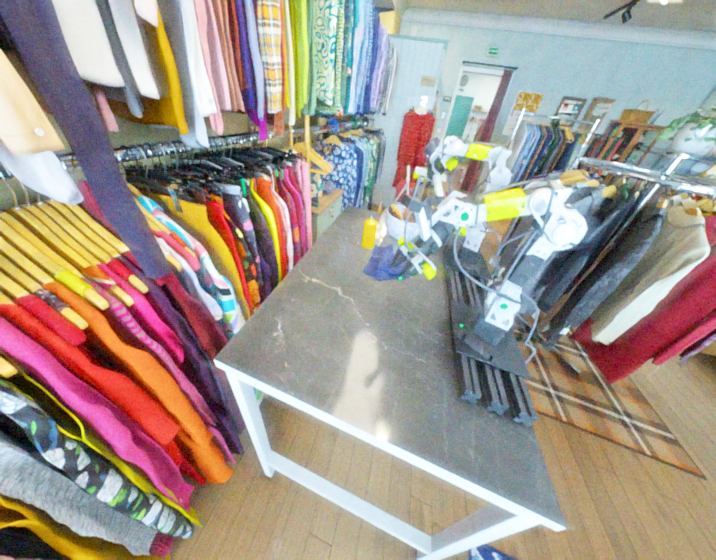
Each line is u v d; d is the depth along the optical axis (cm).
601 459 127.7
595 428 140.6
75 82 30.6
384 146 310.3
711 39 341.3
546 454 125.9
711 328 102.6
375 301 76.3
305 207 111.9
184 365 66.6
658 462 130.7
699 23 319.5
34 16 26.6
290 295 73.0
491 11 388.8
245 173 75.1
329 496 84.8
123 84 38.0
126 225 40.0
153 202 56.1
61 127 30.0
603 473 122.4
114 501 47.2
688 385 178.2
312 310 69.3
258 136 96.3
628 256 103.2
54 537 39.6
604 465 125.6
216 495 96.2
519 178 282.6
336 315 69.0
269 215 80.0
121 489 48.4
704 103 374.0
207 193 61.2
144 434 52.2
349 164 185.8
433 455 44.1
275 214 83.3
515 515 44.8
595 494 114.7
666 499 117.2
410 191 276.8
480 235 88.3
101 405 43.7
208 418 72.8
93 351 49.8
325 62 108.3
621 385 168.7
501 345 61.4
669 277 97.5
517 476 43.4
